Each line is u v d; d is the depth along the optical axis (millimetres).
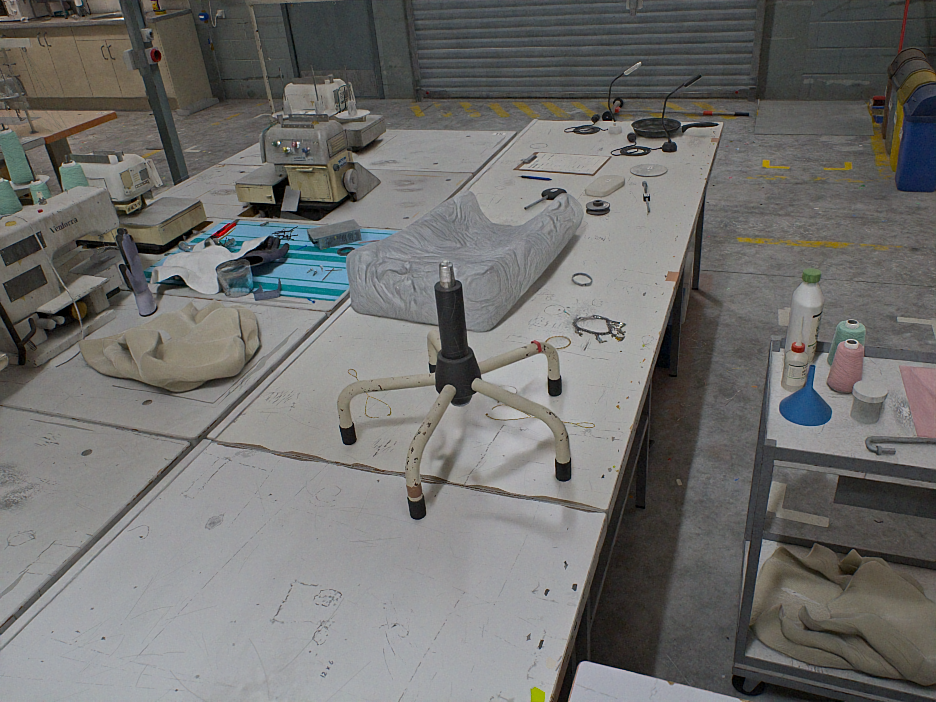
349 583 1243
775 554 2026
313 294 2148
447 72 7269
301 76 7916
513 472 1445
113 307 2185
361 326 1991
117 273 2171
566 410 1601
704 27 6338
